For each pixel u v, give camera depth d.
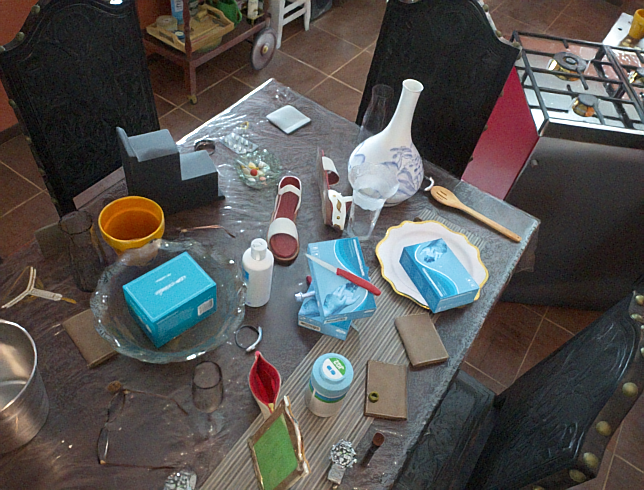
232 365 1.186
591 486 1.927
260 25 3.055
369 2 3.982
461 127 1.808
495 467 1.184
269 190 1.539
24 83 1.389
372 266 1.419
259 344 1.216
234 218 1.454
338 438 1.117
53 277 1.259
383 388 1.185
